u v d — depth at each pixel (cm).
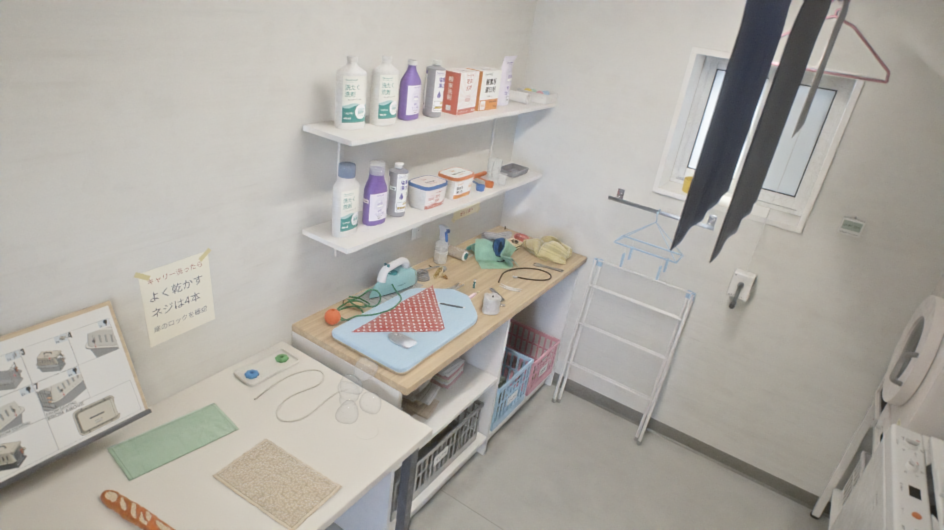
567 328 325.7
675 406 302.8
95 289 147.3
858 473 244.8
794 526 266.8
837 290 244.3
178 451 158.2
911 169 218.1
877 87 216.5
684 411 300.7
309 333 208.6
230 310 186.6
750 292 264.3
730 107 102.0
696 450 303.4
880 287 235.2
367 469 161.3
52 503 139.6
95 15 126.2
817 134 247.0
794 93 119.3
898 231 226.2
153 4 135.3
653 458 295.9
